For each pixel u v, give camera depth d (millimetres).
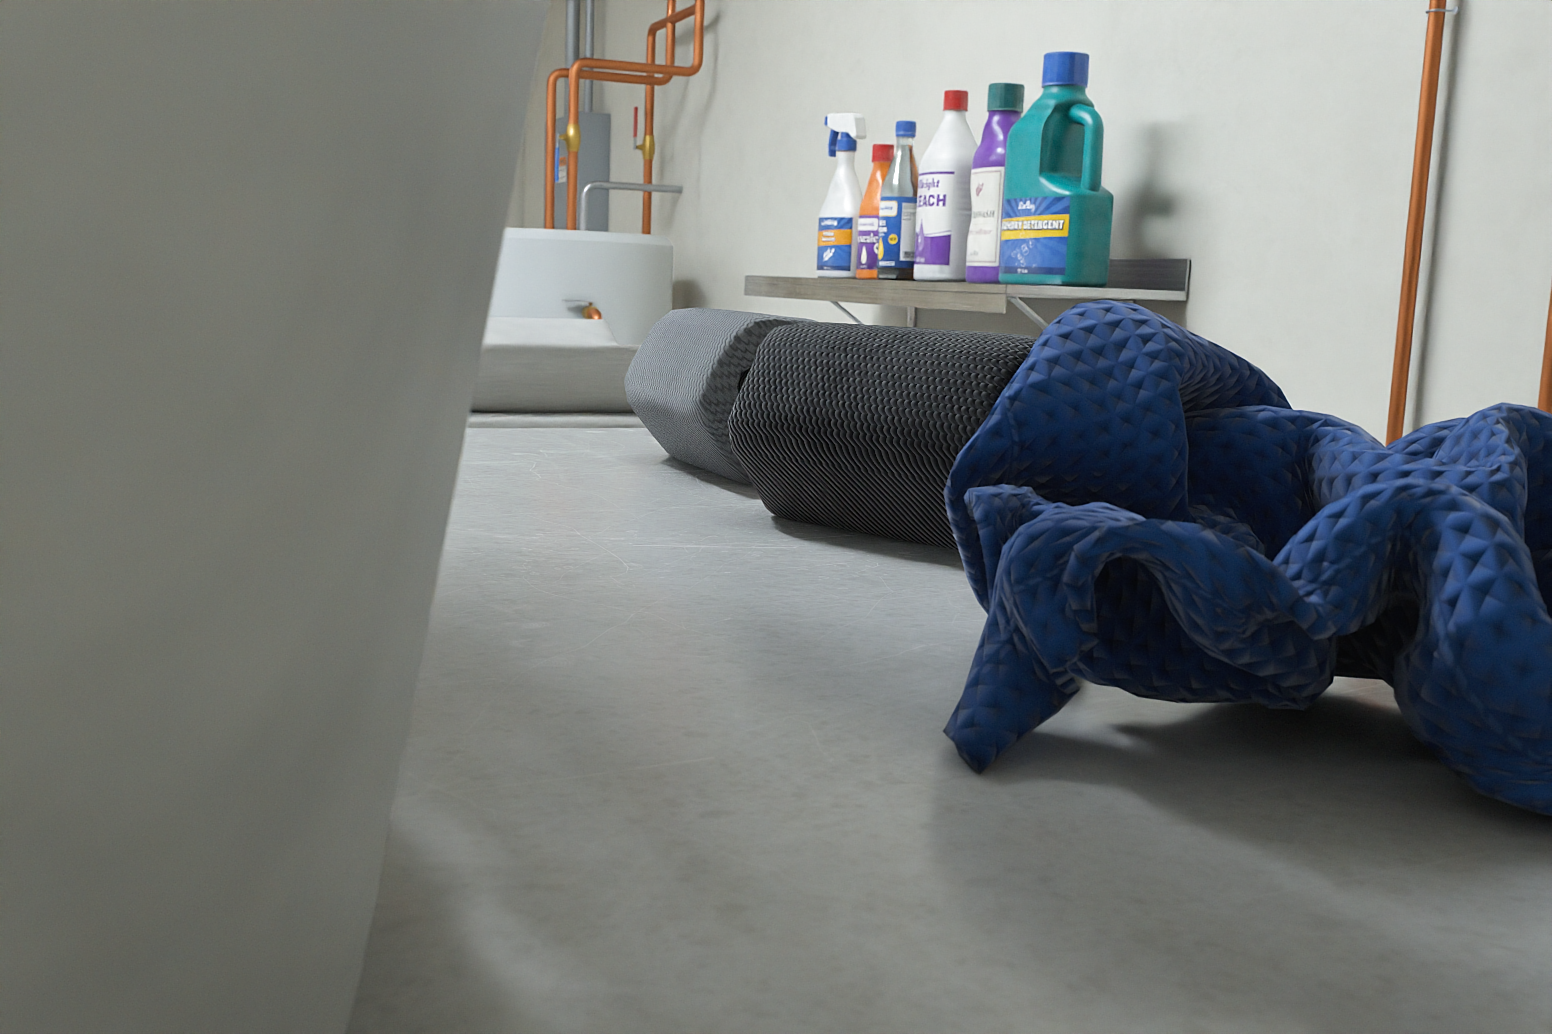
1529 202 1427
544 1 104
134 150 62
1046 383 261
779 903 161
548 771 201
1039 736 225
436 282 90
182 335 68
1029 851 179
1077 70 1881
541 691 239
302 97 70
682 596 314
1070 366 265
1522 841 189
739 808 190
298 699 86
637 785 197
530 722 222
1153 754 218
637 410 539
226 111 66
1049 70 1891
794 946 151
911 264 2291
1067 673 211
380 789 108
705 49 3504
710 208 3496
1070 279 1867
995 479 260
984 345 366
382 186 79
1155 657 230
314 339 77
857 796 196
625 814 186
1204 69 1859
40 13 57
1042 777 206
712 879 167
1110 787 203
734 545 376
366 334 82
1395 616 226
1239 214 1806
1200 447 273
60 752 69
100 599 68
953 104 2171
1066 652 208
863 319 2761
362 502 87
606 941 150
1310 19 1689
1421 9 1542
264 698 82
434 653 260
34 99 58
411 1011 135
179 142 64
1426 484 203
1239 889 170
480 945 149
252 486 75
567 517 408
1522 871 179
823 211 2527
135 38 61
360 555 89
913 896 164
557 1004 137
